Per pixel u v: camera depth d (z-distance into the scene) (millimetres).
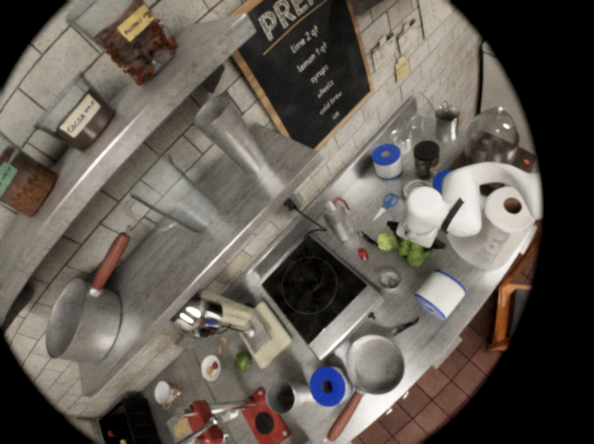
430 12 818
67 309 606
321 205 1027
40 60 377
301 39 616
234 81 606
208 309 625
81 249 606
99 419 942
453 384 1138
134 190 609
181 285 522
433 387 1187
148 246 656
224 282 984
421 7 781
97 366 530
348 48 707
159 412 979
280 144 587
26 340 629
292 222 1013
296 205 904
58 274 602
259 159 562
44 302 614
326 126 824
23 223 387
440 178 786
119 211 614
